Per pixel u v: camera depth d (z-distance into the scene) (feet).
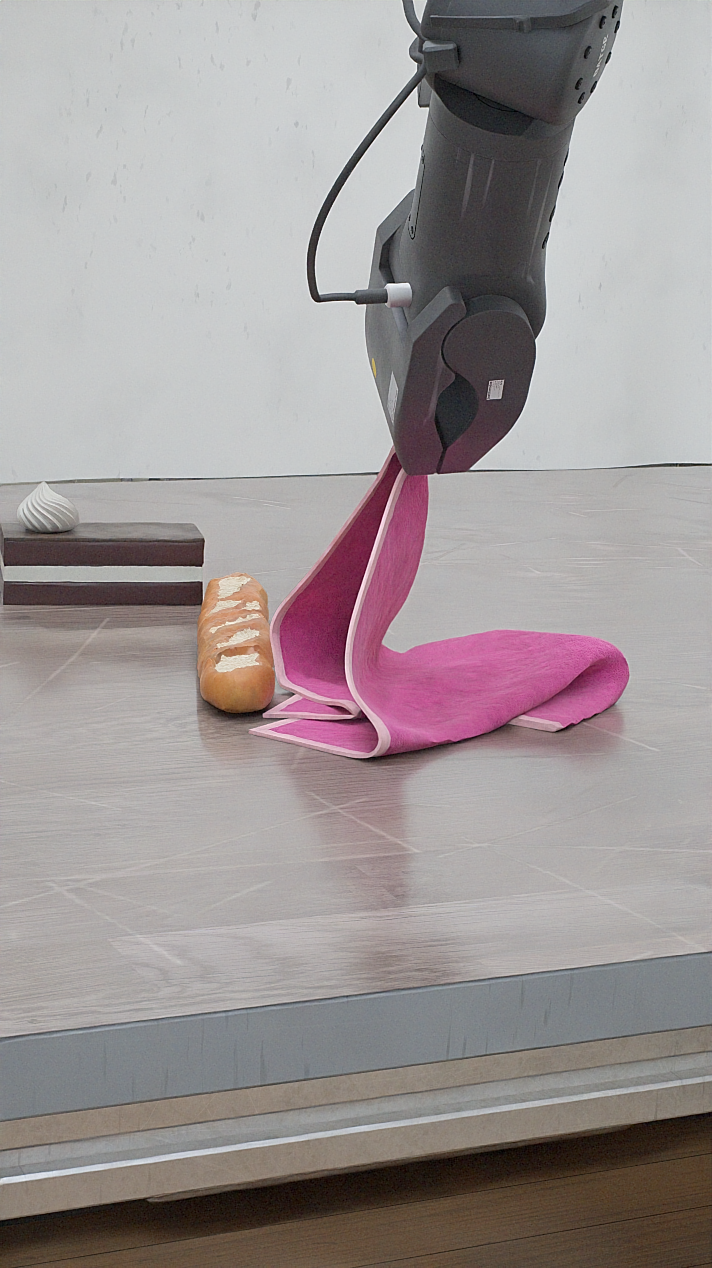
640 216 6.613
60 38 5.881
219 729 3.828
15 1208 2.655
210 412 6.233
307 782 3.557
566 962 2.860
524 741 3.834
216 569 5.091
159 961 2.807
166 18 5.976
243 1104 2.743
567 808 3.482
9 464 6.053
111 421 6.166
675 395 6.827
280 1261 7.623
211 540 5.412
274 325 6.253
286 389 6.308
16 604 4.663
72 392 6.101
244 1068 2.695
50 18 5.856
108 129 5.991
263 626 4.210
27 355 6.015
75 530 4.728
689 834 3.382
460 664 4.119
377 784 3.562
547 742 3.834
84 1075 2.617
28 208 5.933
